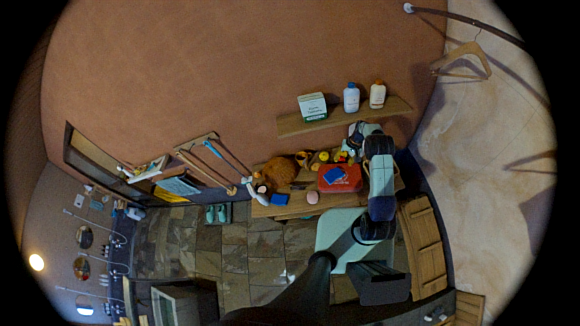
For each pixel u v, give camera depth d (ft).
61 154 2.062
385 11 0.870
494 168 0.773
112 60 0.979
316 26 1.242
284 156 3.595
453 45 0.781
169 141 2.785
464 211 1.450
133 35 0.839
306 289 0.312
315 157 3.387
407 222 2.680
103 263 3.729
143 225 7.058
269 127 2.764
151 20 0.780
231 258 4.738
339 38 1.365
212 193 5.361
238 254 4.784
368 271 0.750
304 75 1.891
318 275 0.493
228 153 3.343
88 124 1.721
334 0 0.892
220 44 1.375
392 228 0.868
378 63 1.619
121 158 3.039
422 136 2.743
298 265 4.056
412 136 3.126
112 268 4.015
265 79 1.921
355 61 1.647
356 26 1.173
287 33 1.337
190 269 4.716
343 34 1.306
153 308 1.969
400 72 1.680
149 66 1.351
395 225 0.867
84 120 1.581
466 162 1.436
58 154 1.980
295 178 3.219
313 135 3.023
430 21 0.716
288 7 1.021
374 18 1.011
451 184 1.906
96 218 4.808
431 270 1.612
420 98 2.069
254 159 3.619
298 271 3.925
